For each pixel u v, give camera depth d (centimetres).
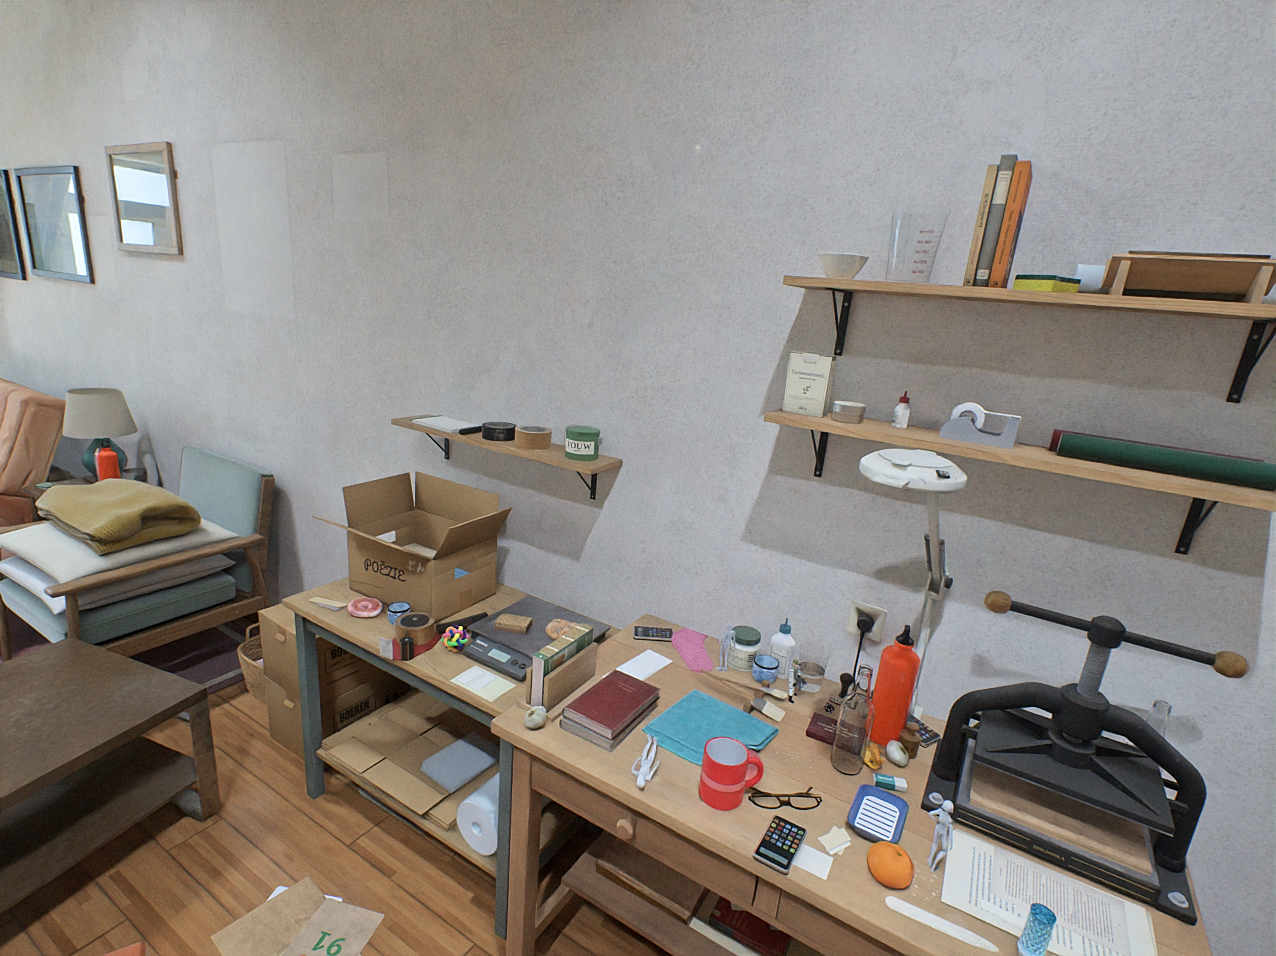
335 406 243.9
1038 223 120.8
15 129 340.2
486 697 153.2
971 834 114.1
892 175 131.8
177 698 183.1
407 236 206.7
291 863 186.0
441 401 213.5
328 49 208.6
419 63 190.2
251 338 264.1
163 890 174.8
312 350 244.4
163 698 182.6
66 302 349.6
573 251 175.3
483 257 192.1
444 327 206.1
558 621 176.7
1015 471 130.8
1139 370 117.4
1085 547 127.1
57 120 314.0
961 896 101.0
